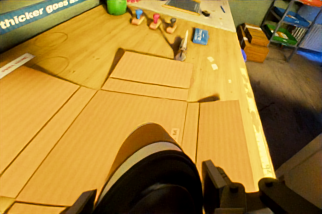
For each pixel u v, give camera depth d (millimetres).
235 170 249
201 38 634
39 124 225
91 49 410
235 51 652
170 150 79
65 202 170
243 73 537
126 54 408
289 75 1885
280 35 2208
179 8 865
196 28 697
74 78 323
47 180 181
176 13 797
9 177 166
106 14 581
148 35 554
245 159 264
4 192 154
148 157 72
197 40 610
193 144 284
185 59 505
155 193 61
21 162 182
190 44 592
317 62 2487
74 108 269
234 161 261
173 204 63
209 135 301
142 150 83
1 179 161
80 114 266
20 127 208
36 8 162
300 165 688
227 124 323
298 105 1458
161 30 611
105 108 291
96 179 201
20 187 164
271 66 1942
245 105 415
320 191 541
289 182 699
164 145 87
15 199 154
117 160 86
